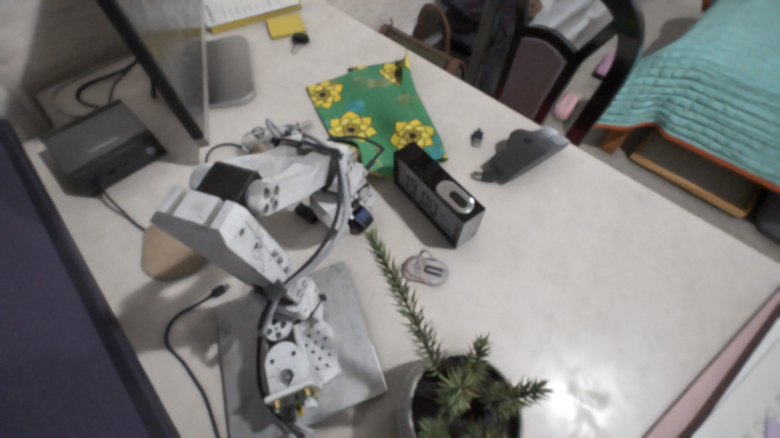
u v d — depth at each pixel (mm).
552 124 1770
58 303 335
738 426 341
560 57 743
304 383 303
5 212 375
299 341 341
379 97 616
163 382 388
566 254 467
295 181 236
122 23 355
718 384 375
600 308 427
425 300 435
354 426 363
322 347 386
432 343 296
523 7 760
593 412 368
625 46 643
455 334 413
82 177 496
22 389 219
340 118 609
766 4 1278
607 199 514
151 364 398
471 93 646
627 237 480
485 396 298
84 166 499
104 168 511
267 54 719
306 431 340
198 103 509
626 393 377
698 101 1246
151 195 527
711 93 1210
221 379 389
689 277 448
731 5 1311
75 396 267
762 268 453
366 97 624
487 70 1273
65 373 275
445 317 424
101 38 685
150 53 388
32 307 294
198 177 210
